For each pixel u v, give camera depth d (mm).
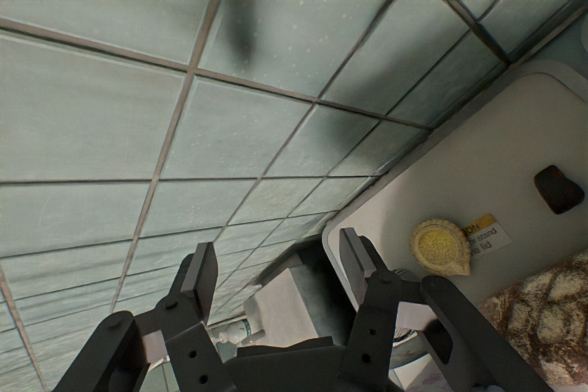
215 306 831
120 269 350
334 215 549
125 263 344
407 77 263
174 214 294
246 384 78
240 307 1063
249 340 626
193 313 101
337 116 268
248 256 544
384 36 207
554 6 266
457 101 352
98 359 87
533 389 72
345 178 410
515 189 324
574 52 290
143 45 143
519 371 76
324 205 471
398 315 110
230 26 153
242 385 78
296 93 224
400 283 108
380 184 453
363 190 493
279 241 540
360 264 121
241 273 625
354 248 131
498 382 74
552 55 303
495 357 80
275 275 705
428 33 224
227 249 454
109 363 86
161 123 188
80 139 173
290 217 457
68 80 142
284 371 81
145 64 152
